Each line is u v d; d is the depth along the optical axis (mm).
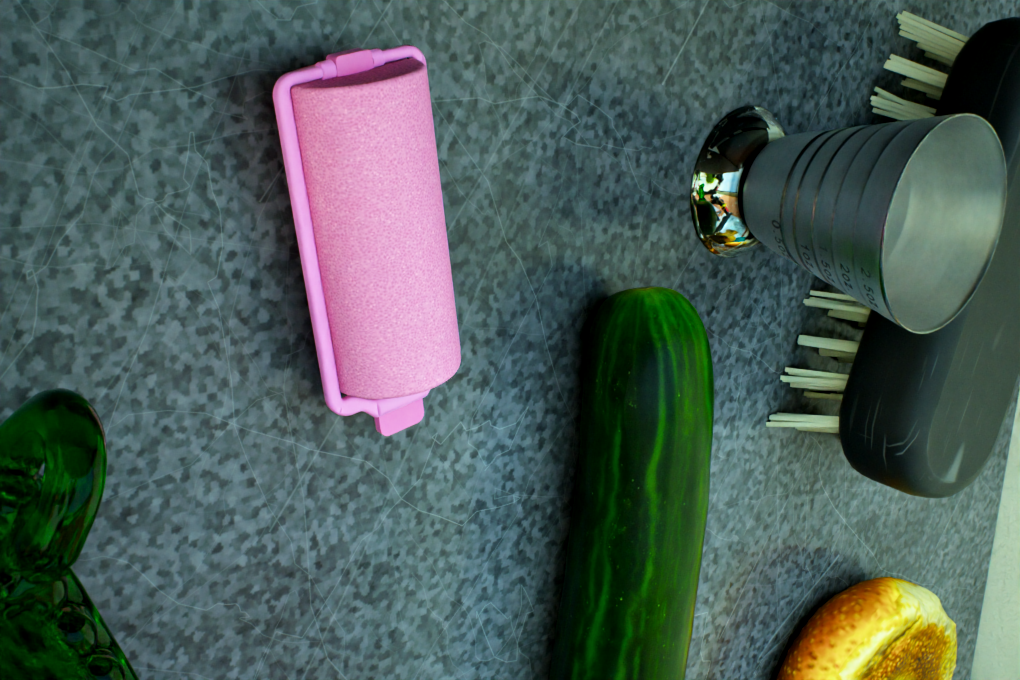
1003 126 362
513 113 305
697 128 351
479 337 317
